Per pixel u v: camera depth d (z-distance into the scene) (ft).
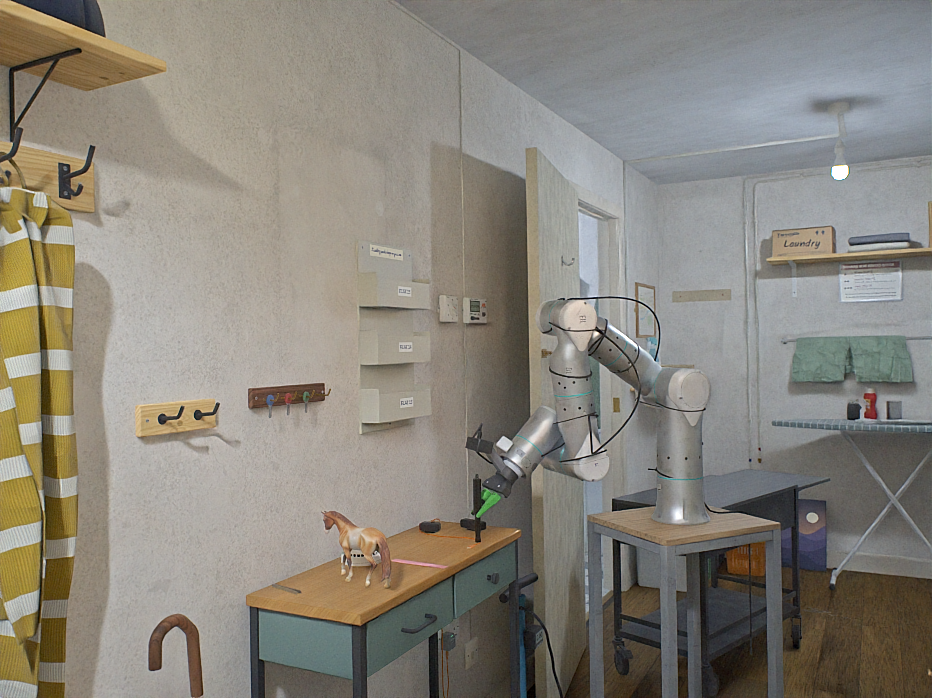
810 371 15.046
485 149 9.318
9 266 3.865
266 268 5.938
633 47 8.900
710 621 10.766
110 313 4.723
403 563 6.327
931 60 9.489
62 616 4.162
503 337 9.679
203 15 5.420
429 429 8.050
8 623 3.912
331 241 6.653
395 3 7.609
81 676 4.513
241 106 5.732
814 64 9.554
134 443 4.860
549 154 11.152
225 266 5.564
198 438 5.318
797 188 15.415
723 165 14.928
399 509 7.523
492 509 9.325
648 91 10.464
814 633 11.800
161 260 5.067
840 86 10.401
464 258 8.797
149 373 4.969
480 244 9.159
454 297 8.393
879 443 14.793
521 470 7.001
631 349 7.185
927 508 14.442
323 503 6.499
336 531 6.648
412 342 7.373
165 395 5.077
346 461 6.789
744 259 15.878
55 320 4.035
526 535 10.206
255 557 5.783
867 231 14.860
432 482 8.086
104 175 4.702
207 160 5.431
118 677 4.731
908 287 14.556
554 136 11.339
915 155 14.395
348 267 6.861
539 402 8.776
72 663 4.464
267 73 5.984
